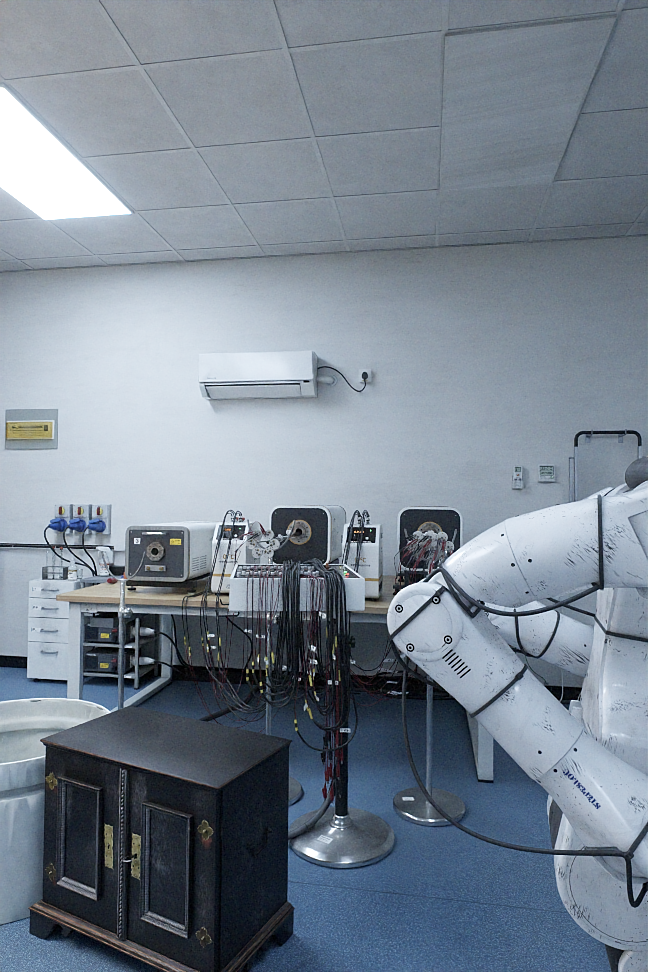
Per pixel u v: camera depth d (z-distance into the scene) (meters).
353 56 2.479
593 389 4.125
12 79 2.629
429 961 1.748
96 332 4.722
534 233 4.083
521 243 4.225
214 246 4.342
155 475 4.615
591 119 2.870
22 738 2.494
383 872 2.167
